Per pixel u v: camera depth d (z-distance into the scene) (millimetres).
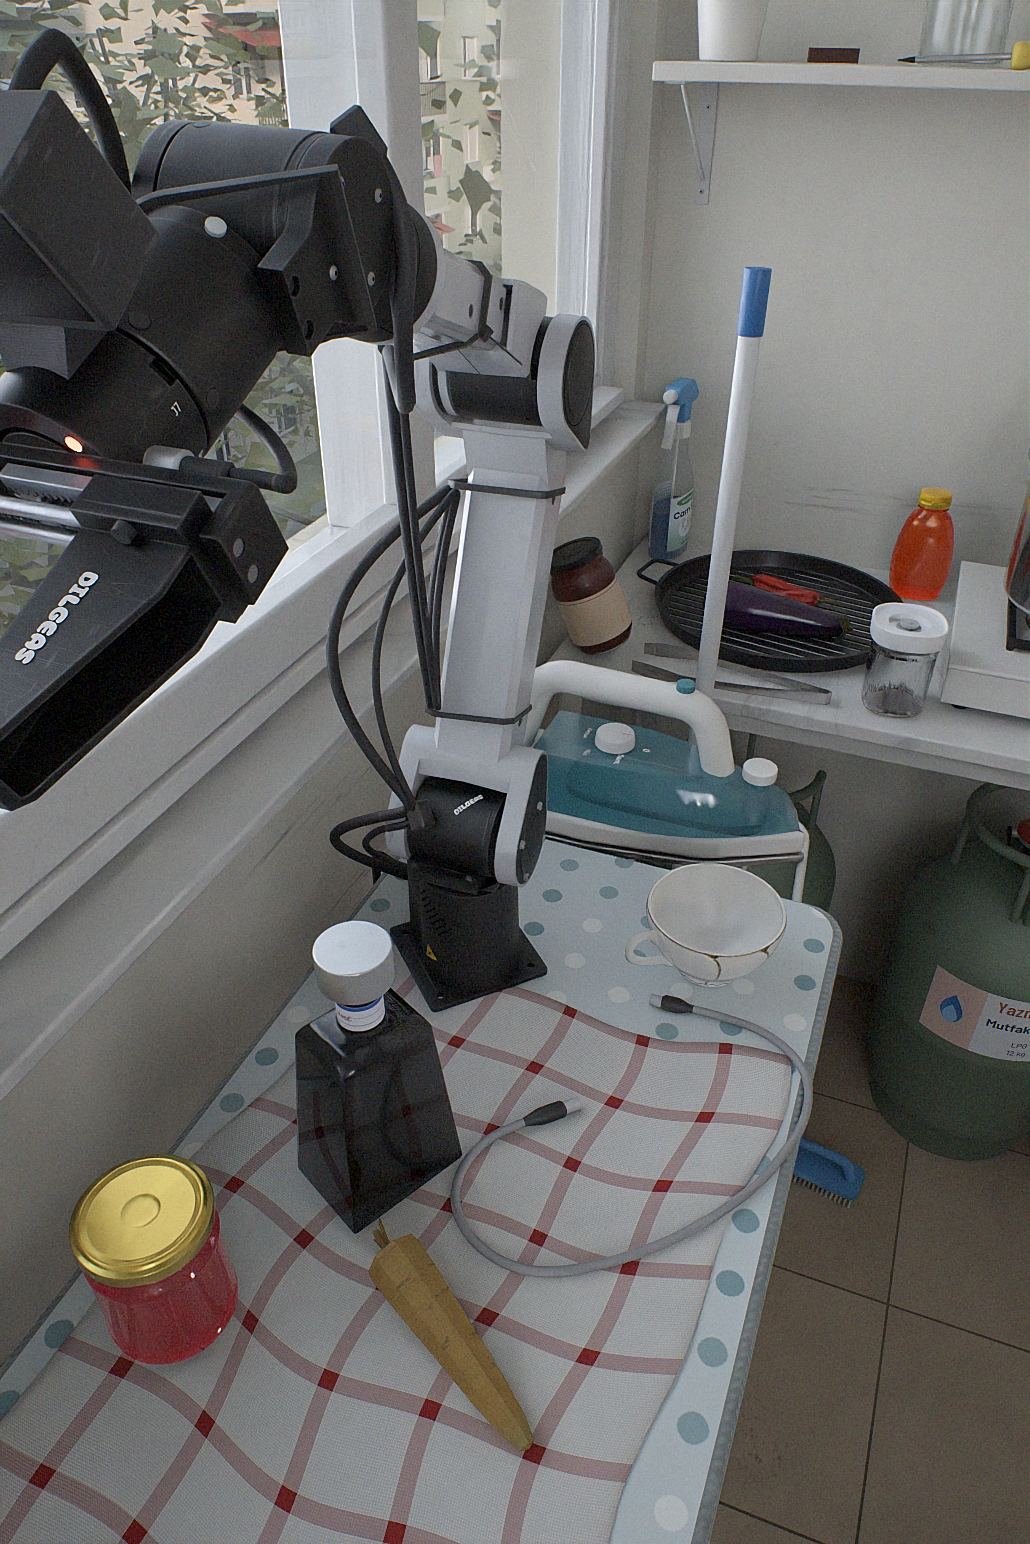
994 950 1406
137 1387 525
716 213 1361
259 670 744
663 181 1364
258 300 325
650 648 1311
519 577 642
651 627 1378
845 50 1106
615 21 1193
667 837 873
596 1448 503
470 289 479
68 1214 673
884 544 1510
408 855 699
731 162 1322
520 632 650
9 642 257
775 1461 1288
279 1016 730
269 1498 485
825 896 1556
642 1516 479
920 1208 1572
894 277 1324
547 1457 500
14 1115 606
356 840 956
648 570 1524
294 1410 517
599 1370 533
